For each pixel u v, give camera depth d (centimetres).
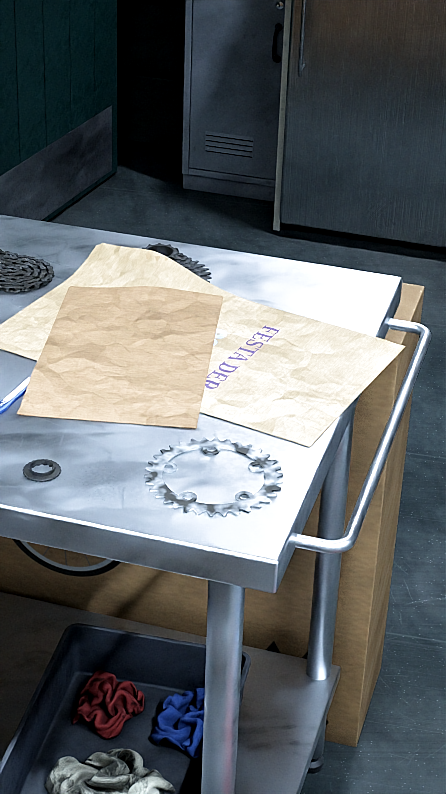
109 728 212.6
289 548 146.0
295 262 197.6
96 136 423.9
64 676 219.7
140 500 149.3
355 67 378.6
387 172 390.1
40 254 197.2
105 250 193.0
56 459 155.2
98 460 155.3
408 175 388.8
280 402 166.2
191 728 213.1
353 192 395.6
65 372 170.1
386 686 253.6
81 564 238.3
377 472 159.5
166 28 444.0
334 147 390.9
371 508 216.8
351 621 228.2
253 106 415.5
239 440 159.5
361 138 387.5
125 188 434.2
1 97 371.7
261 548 143.1
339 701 236.8
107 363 172.3
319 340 179.0
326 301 188.1
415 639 264.4
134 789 198.5
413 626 267.5
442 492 304.5
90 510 147.6
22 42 374.5
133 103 459.1
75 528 146.4
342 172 393.7
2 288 187.8
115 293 186.9
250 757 211.1
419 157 385.5
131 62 452.6
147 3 441.9
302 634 232.2
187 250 199.7
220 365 172.9
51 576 241.4
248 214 421.0
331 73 381.2
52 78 392.9
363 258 398.6
